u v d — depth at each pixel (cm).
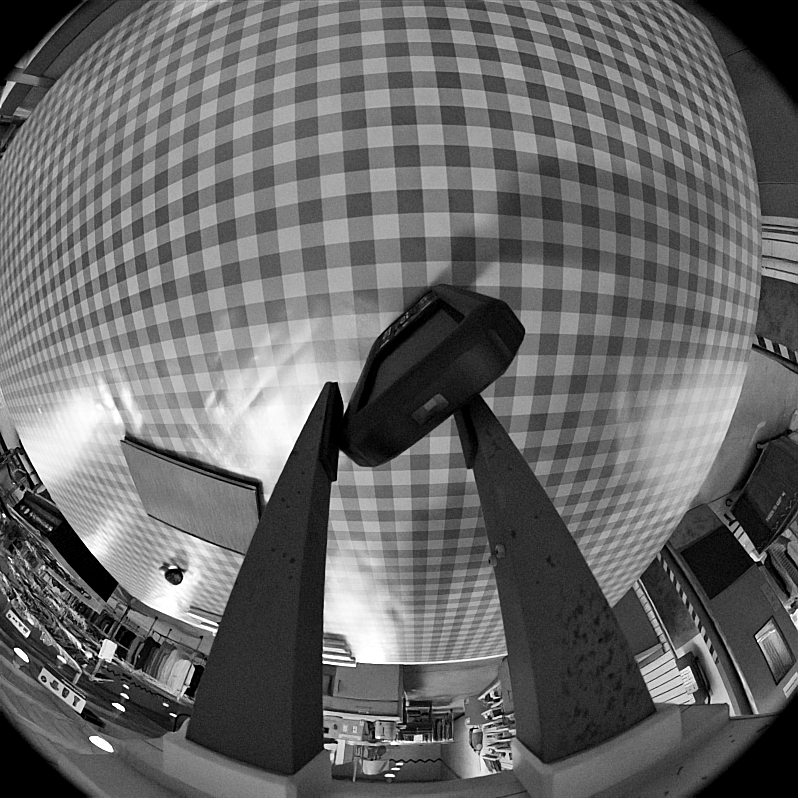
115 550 39.5
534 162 13.5
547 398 20.5
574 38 7.3
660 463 23.1
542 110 11.6
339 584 32.4
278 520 6.0
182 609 47.8
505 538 5.2
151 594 47.8
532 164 13.6
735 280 13.9
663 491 25.0
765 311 53.8
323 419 8.3
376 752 180.2
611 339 18.2
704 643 58.8
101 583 93.7
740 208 10.4
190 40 7.4
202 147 13.2
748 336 15.9
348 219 16.0
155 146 12.5
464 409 8.2
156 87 9.5
